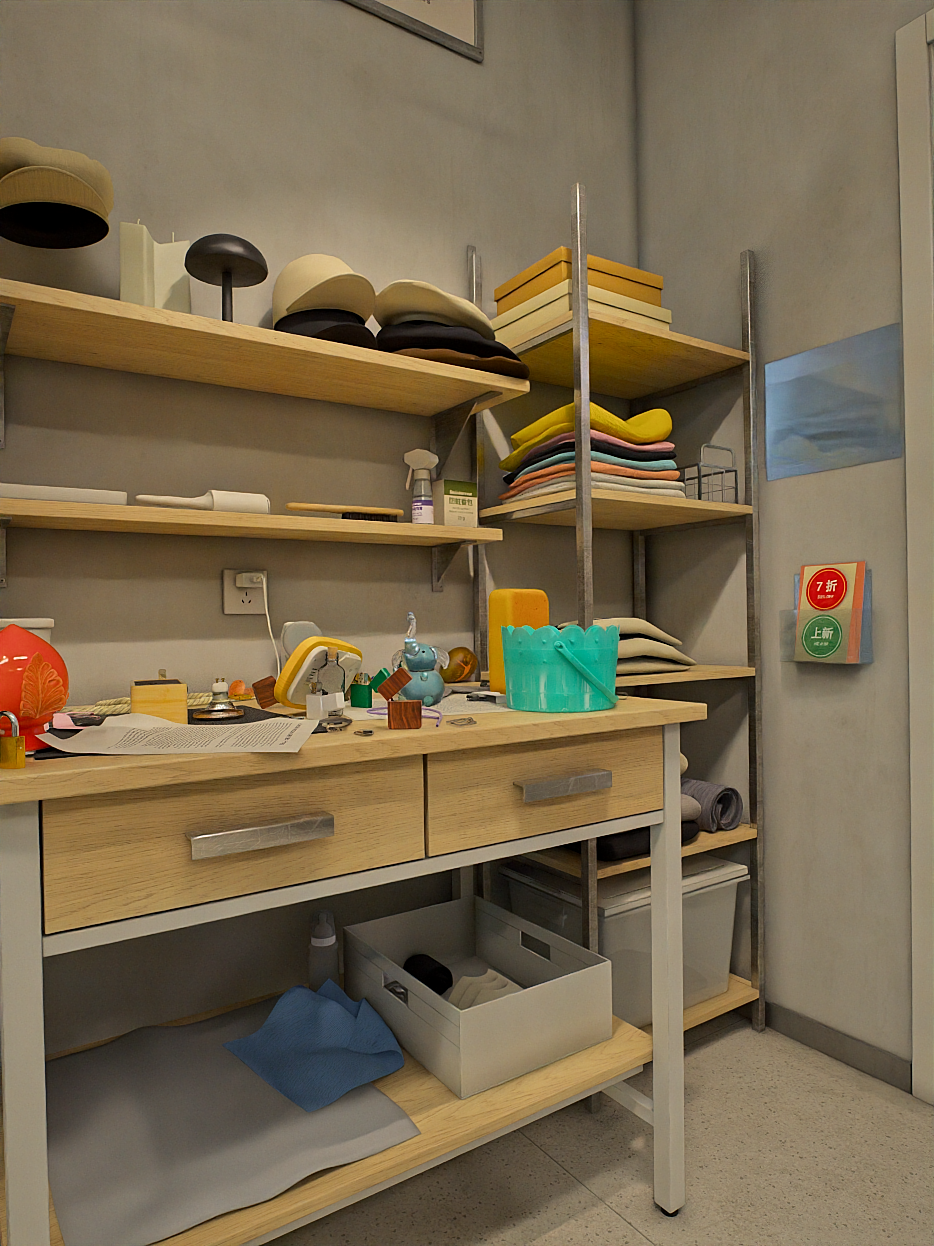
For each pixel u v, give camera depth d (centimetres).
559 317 158.4
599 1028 130.5
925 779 154.1
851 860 168.4
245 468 155.7
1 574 132.1
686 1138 145.6
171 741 91.5
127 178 143.8
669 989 125.3
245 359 138.1
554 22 200.6
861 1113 151.7
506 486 191.0
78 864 78.7
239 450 155.0
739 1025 186.0
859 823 166.8
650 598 214.9
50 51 136.8
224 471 153.4
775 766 183.5
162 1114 111.1
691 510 175.2
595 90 208.3
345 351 138.2
